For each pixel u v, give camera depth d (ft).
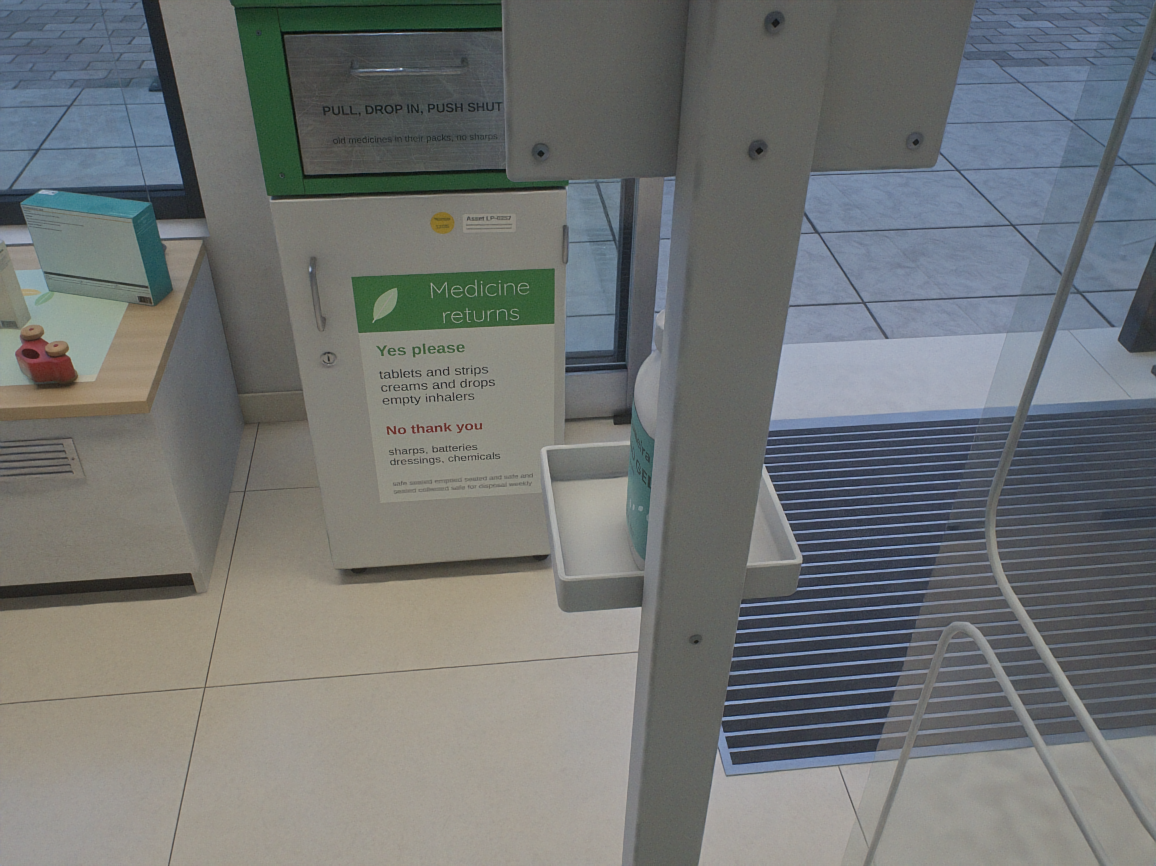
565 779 5.252
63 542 5.783
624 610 6.169
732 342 1.575
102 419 5.328
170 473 5.601
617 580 2.045
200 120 6.226
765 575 2.086
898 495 7.021
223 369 6.978
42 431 5.329
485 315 5.244
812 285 9.315
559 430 5.743
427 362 5.372
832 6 1.289
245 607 6.134
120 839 4.949
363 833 4.996
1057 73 14.047
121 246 5.771
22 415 5.219
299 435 7.449
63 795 5.129
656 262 6.899
